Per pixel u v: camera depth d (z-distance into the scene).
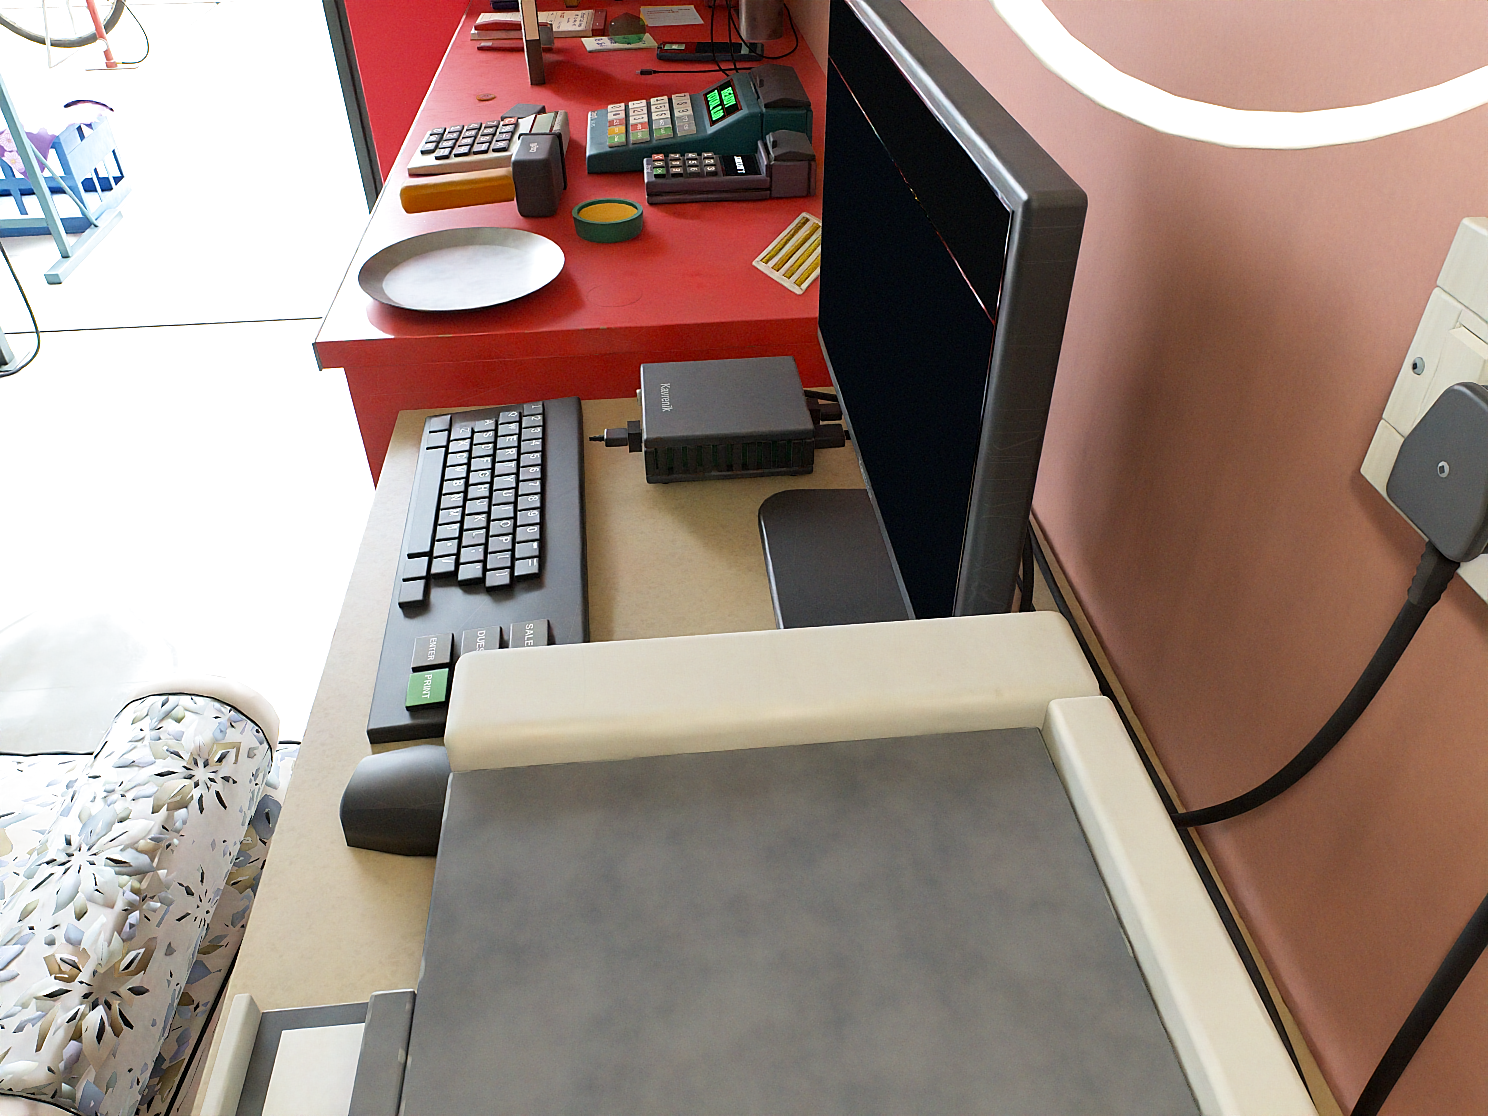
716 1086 0.309
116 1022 1.024
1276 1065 0.299
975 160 0.431
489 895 0.359
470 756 0.401
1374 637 0.434
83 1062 0.983
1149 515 0.629
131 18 5.498
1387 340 0.415
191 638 1.832
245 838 1.358
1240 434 0.525
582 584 0.723
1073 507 0.745
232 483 2.196
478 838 0.377
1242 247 0.512
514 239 1.083
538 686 0.416
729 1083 0.309
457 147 1.273
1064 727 0.398
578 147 1.338
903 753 0.405
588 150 1.255
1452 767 0.395
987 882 0.361
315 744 0.641
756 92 1.329
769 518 0.790
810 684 0.416
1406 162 0.398
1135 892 0.343
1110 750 0.389
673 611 0.732
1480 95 0.105
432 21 2.116
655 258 1.070
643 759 0.404
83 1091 0.970
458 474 0.828
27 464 2.258
